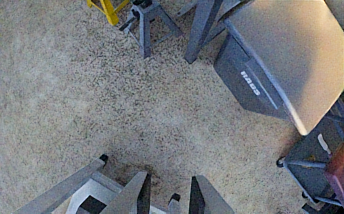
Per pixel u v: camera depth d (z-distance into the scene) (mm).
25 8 865
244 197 861
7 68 861
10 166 854
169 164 861
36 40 864
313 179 778
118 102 863
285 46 411
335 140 781
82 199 638
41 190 854
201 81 866
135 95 863
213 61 867
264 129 865
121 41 866
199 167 861
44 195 380
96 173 663
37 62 862
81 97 862
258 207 860
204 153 862
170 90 865
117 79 864
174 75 865
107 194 639
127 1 819
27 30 864
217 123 864
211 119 864
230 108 865
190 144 862
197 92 865
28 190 854
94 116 861
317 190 778
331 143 781
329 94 410
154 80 865
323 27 413
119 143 861
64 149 858
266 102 549
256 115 866
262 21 411
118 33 866
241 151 863
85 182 607
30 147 857
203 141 863
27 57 862
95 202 612
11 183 853
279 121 866
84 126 860
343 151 474
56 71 862
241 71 572
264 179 862
